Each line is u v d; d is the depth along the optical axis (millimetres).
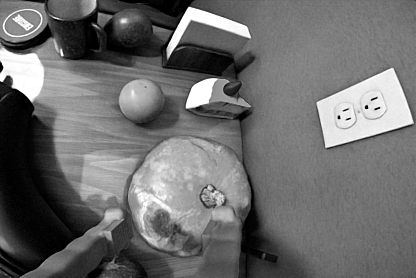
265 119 347
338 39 215
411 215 124
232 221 113
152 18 362
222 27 284
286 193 283
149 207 202
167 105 339
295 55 289
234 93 315
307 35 265
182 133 339
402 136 143
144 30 285
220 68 389
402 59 141
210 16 279
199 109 339
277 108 322
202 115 365
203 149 242
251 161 370
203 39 306
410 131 135
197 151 235
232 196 238
